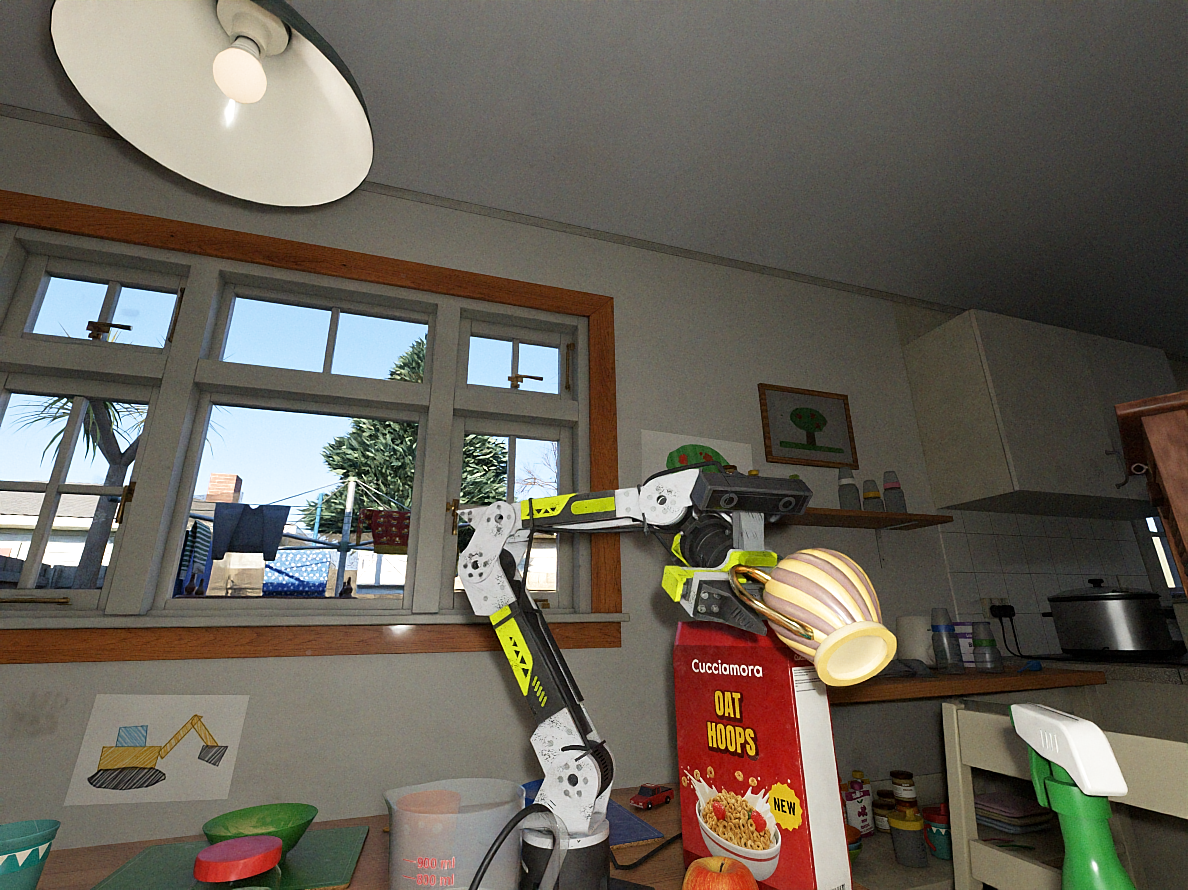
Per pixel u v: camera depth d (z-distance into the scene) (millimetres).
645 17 1329
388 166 1745
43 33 1340
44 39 1354
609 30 1357
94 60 705
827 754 613
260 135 871
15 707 1178
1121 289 2458
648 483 665
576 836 578
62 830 1145
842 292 2392
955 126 1635
